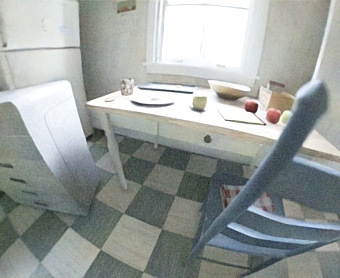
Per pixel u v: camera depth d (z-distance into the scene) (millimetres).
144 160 1355
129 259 563
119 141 1608
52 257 439
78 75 1111
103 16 999
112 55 1226
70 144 626
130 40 1097
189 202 972
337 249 479
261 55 871
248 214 191
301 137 81
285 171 114
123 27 1030
